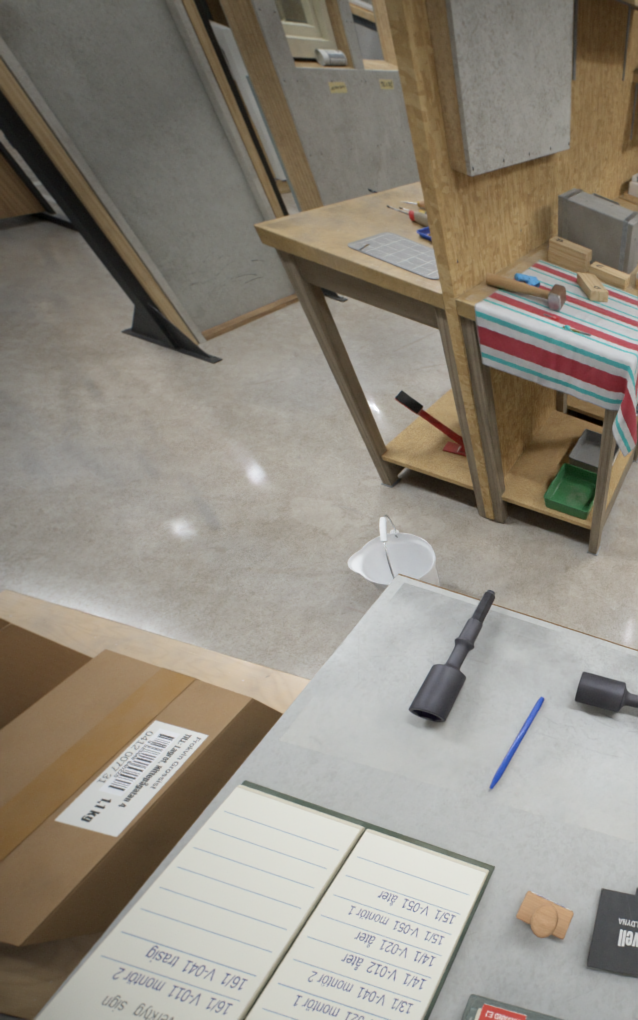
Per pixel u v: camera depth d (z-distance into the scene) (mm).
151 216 1782
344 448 1898
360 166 2406
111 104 1584
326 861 385
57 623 661
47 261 2129
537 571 1768
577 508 1724
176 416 1772
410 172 2753
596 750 513
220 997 325
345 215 1235
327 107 2137
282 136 2076
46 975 467
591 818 469
